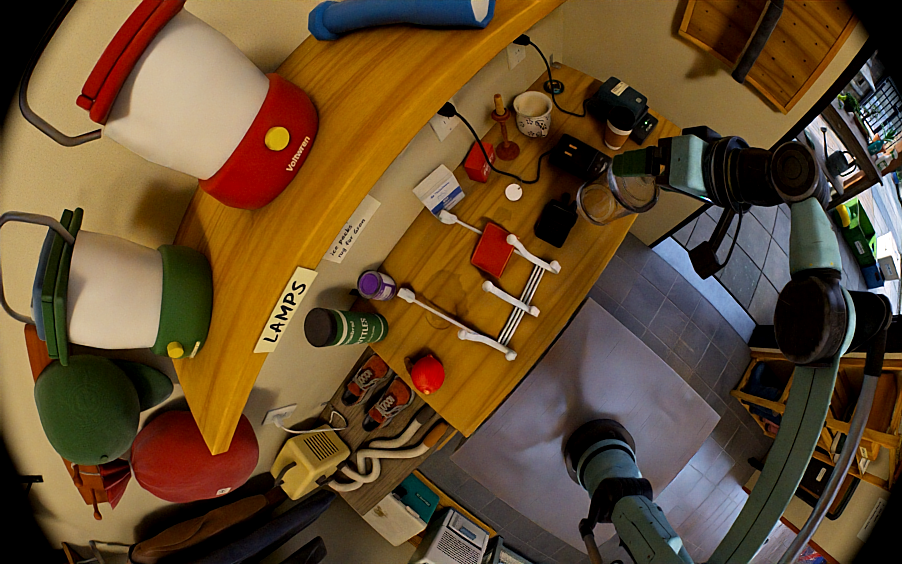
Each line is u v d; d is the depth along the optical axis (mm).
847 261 613
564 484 505
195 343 152
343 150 144
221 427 152
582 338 549
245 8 122
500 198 607
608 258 528
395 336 628
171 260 133
